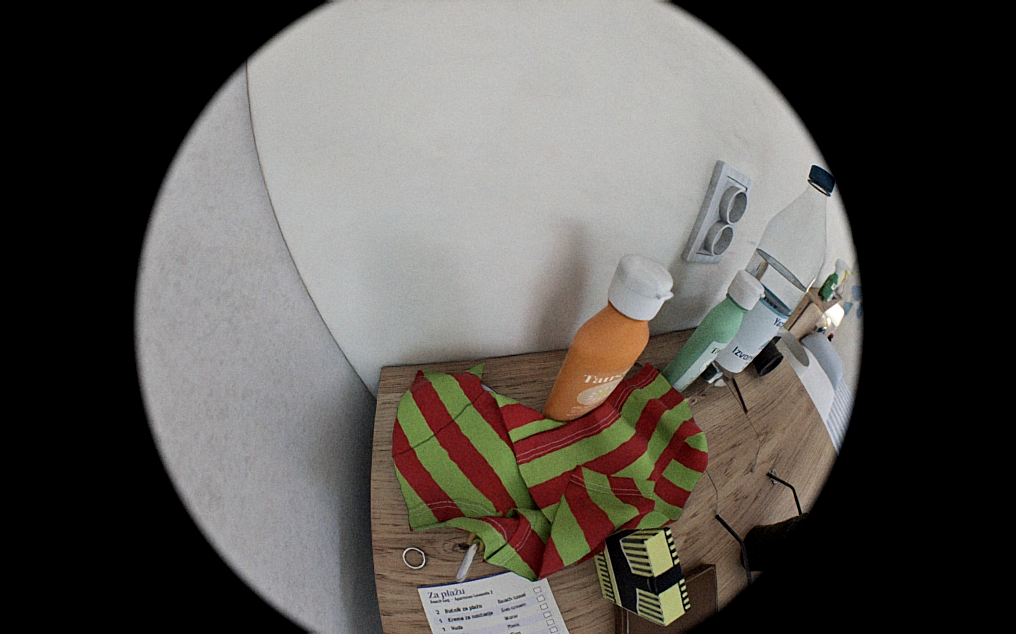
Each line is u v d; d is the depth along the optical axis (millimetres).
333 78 75
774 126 92
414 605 96
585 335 145
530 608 100
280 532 76
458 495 153
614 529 121
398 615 86
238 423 80
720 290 288
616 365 148
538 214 175
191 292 56
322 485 146
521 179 153
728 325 164
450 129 121
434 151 129
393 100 98
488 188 155
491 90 105
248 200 92
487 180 151
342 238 157
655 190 167
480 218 171
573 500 162
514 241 190
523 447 189
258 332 112
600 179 158
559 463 193
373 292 199
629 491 159
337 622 61
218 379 72
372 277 188
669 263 232
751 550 77
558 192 164
